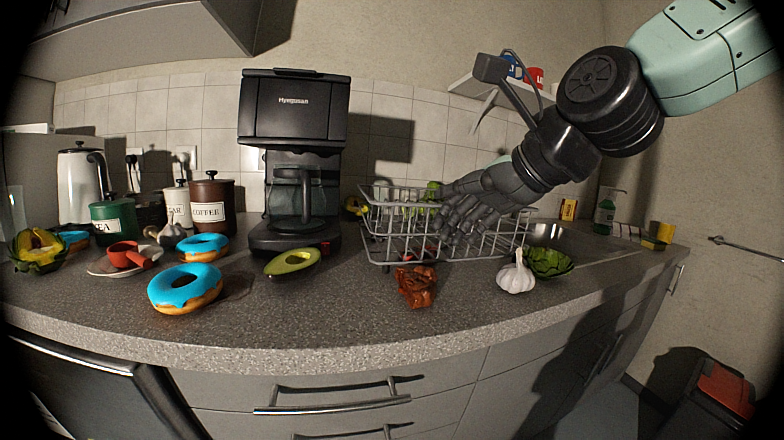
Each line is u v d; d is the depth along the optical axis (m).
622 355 0.664
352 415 0.276
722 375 0.310
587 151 0.153
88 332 0.110
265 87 0.297
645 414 0.602
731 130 0.424
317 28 0.603
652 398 0.641
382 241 0.507
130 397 0.135
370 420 0.289
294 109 0.321
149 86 0.470
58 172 0.217
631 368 0.811
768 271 0.287
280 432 0.251
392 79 0.714
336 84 0.333
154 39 0.340
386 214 0.816
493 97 0.756
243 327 0.193
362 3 0.615
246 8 0.438
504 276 0.309
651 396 0.650
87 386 0.112
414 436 0.337
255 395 0.224
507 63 0.152
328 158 0.512
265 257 0.364
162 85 0.487
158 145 0.530
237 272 0.298
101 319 0.127
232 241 0.413
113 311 0.145
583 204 1.138
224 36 0.421
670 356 0.630
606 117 0.114
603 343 0.505
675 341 0.627
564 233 0.859
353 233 0.559
